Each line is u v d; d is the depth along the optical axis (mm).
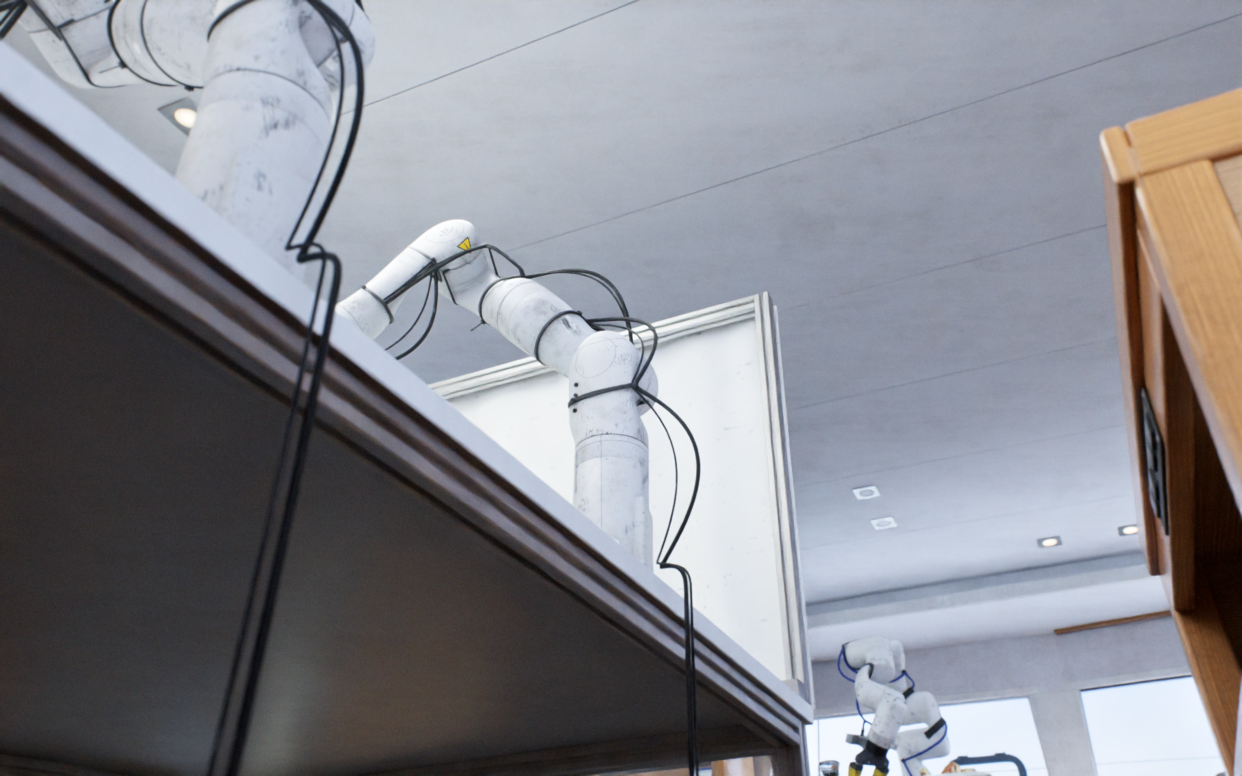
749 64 2023
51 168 526
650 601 1100
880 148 2222
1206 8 1945
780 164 2257
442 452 789
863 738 2931
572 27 1944
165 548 959
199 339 620
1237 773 1023
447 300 2666
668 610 1124
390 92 2075
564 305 1398
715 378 1963
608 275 2581
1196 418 940
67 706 1381
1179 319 619
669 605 1121
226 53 754
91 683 1302
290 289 654
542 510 904
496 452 846
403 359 2898
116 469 826
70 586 1032
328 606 1096
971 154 2242
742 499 1810
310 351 673
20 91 510
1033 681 4336
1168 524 983
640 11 1915
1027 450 3344
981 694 4388
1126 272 750
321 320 676
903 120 2155
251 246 631
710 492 1829
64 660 1223
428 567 1010
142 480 843
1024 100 2117
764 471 1812
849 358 2906
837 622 4299
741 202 2358
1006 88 2089
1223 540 1172
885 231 2451
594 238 2460
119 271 554
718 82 2060
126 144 561
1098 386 3030
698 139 2190
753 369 1930
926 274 2591
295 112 737
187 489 858
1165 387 770
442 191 2319
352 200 2343
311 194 664
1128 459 3387
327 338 610
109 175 547
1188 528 984
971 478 3504
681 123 2151
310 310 668
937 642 4510
